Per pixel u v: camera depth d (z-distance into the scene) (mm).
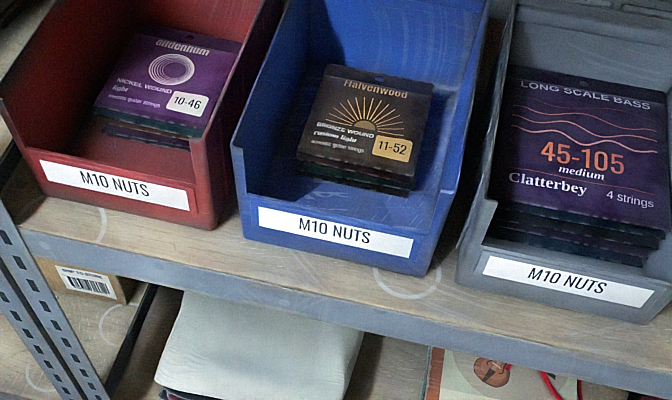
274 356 942
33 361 1031
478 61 550
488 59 719
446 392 976
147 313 1080
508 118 592
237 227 603
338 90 632
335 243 565
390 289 578
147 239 594
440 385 981
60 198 609
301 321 973
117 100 613
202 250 590
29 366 1027
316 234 560
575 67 639
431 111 674
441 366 995
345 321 600
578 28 600
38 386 1012
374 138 606
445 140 656
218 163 555
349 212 610
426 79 687
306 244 580
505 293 573
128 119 616
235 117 574
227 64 640
